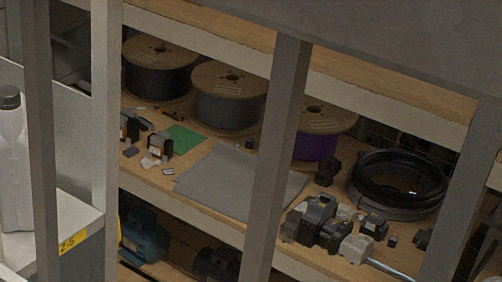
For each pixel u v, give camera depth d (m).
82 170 1.453
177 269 3.459
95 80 1.274
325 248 2.557
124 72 3.469
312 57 2.172
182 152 2.983
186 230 3.663
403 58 0.087
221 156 2.943
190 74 3.250
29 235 1.384
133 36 3.509
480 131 1.923
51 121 0.150
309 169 2.881
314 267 2.518
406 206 2.612
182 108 3.234
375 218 2.558
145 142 3.043
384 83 2.060
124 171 2.925
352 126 2.809
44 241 0.167
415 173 2.819
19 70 1.434
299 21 0.093
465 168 1.998
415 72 0.087
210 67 3.131
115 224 1.472
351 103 2.135
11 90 1.231
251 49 2.271
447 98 2.001
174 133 3.084
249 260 0.128
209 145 3.025
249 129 3.088
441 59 0.084
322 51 2.199
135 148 2.975
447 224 2.112
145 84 3.215
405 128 2.062
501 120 1.875
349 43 0.090
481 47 0.080
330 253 2.537
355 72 2.106
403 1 0.083
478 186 1.998
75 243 1.404
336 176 2.868
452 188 2.050
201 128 3.097
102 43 1.221
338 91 2.144
